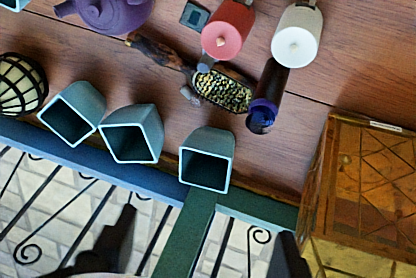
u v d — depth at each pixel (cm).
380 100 57.7
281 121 65.6
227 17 49.3
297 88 60.8
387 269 42.0
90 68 71.4
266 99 49.7
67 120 74.2
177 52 63.4
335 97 59.7
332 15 52.1
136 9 52.0
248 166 74.6
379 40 52.3
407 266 40.8
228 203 73.4
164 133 76.0
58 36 69.0
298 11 49.5
